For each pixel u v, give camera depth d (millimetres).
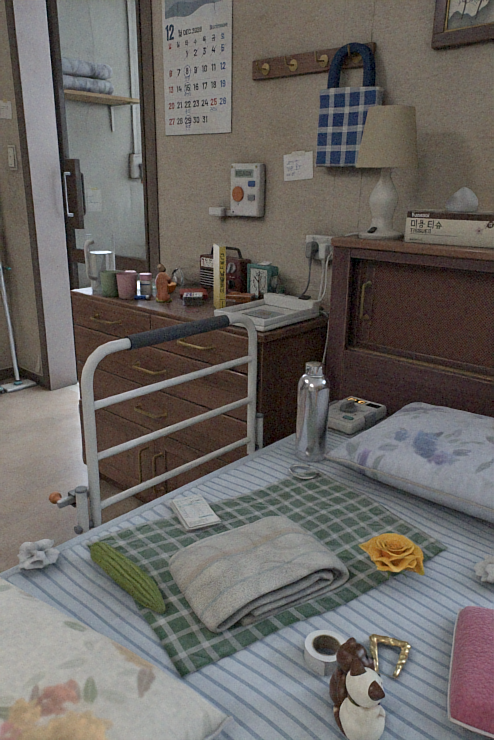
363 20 1679
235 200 2076
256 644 801
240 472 1263
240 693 726
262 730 679
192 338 1742
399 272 1555
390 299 1589
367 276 1617
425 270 1506
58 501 1193
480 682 695
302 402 1277
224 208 2137
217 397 1725
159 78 2254
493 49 1477
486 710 666
